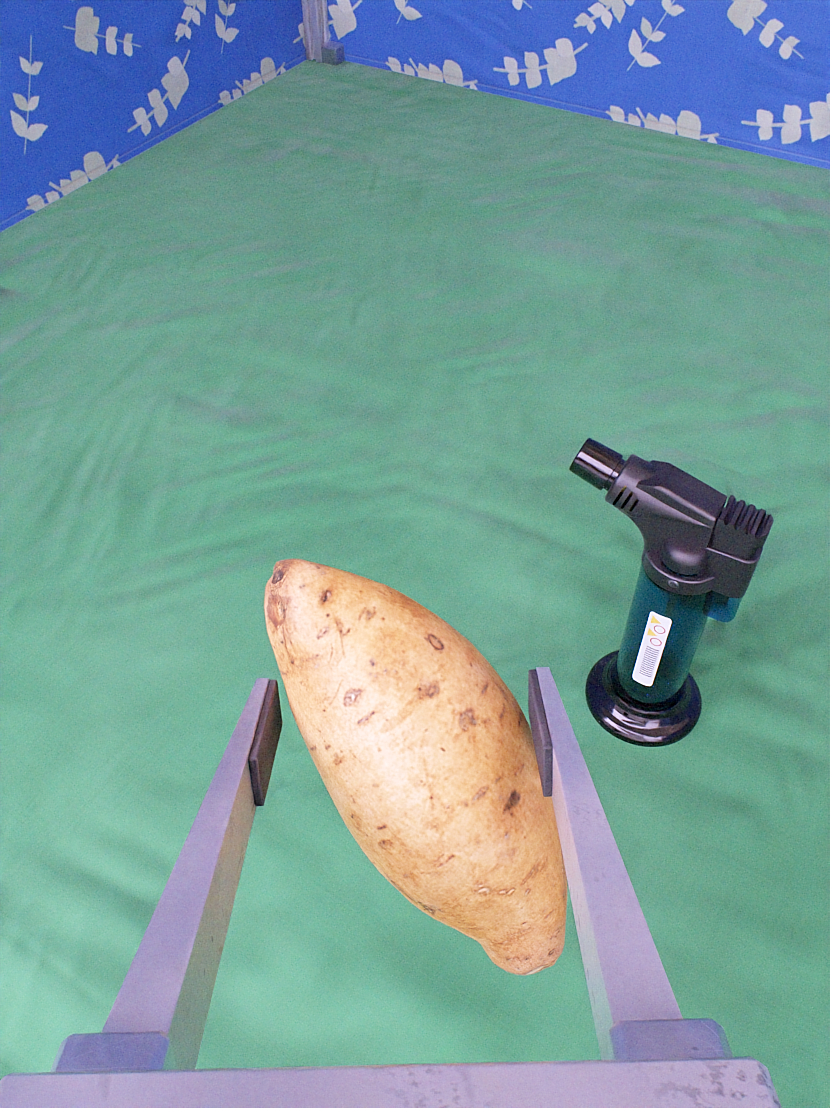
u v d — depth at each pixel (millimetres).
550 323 677
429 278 721
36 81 757
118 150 856
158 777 433
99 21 786
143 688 467
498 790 215
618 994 142
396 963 374
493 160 856
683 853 404
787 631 484
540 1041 354
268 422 606
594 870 166
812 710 451
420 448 586
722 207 789
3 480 573
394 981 370
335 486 564
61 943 382
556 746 201
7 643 487
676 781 427
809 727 445
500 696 227
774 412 605
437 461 578
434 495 557
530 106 936
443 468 573
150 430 603
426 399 620
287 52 1000
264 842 410
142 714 456
